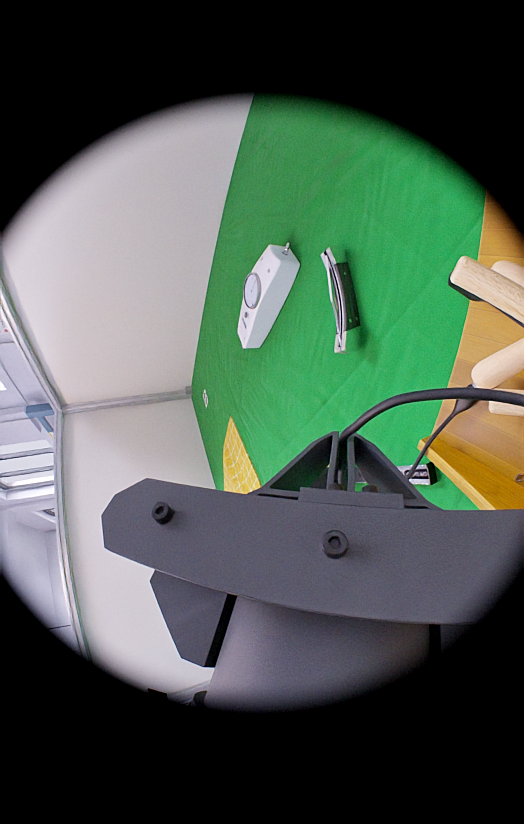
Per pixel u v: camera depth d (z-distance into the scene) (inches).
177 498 2.30
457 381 7.11
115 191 17.57
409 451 9.23
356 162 8.81
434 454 7.14
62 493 30.78
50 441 92.95
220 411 31.10
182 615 2.47
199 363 37.89
